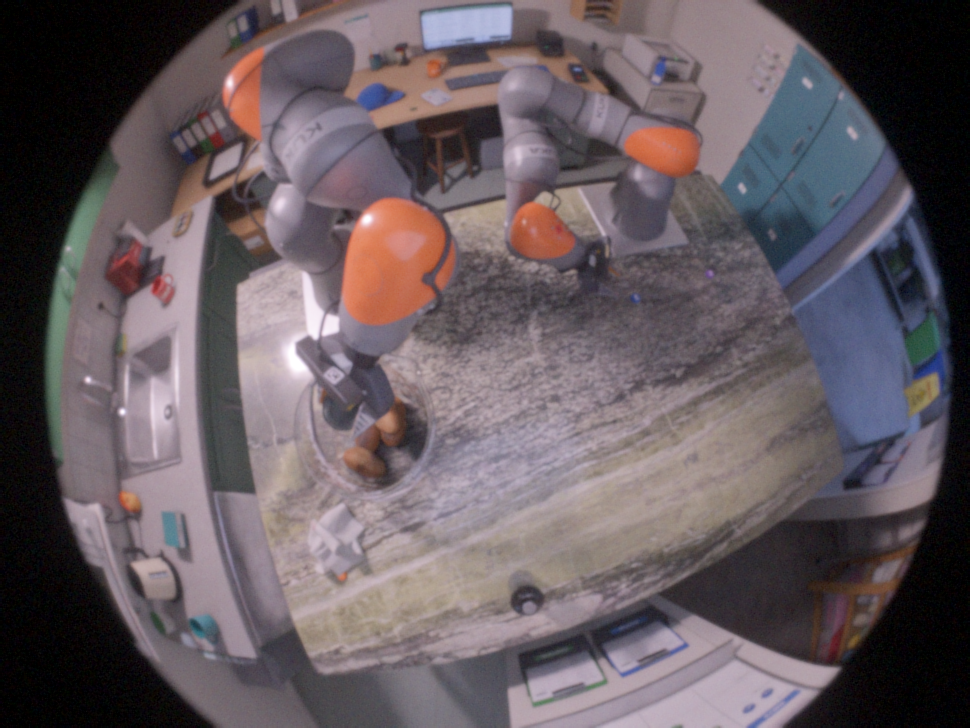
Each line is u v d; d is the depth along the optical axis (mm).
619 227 1188
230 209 2055
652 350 1102
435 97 1628
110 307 1037
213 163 1561
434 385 1061
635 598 901
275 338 1094
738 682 543
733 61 1478
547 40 1712
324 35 366
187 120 1302
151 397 1191
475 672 1568
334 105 375
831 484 1498
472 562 930
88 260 807
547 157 833
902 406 1988
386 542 939
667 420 1043
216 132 1496
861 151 715
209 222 1271
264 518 939
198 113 1296
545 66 1764
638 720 584
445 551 937
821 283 1651
